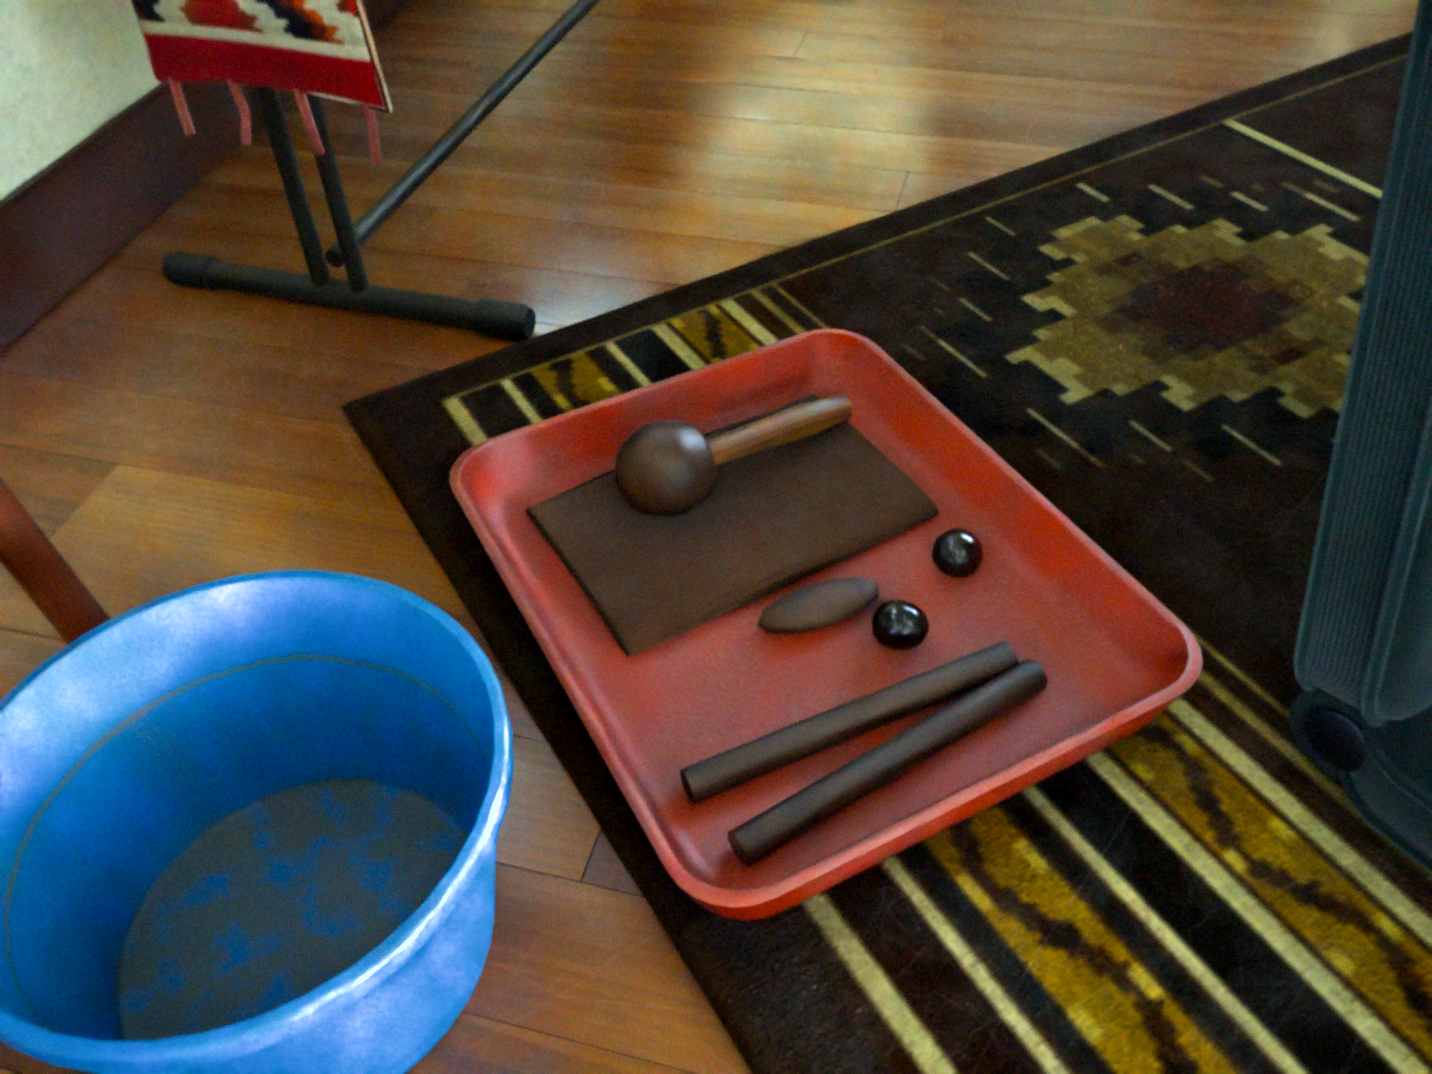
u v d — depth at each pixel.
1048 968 0.547
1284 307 0.914
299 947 0.575
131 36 1.039
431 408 0.858
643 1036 0.542
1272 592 0.707
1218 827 0.596
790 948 0.558
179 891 0.598
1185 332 0.895
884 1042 0.526
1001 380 0.860
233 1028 0.412
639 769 0.620
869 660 0.669
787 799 0.590
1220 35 1.296
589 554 0.721
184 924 0.585
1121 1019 0.529
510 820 0.625
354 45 0.774
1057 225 1.010
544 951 0.572
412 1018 0.496
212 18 0.795
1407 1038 0.520
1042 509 0.702
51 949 0.522
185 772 0.600
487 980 0.563
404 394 0.871
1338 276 0.941
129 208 1.049
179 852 0.610
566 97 1.241
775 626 0.674
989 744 0.626
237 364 0.923
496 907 0.589
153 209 1.078
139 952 0.576
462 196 1.099
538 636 0.641
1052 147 1.129
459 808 0.610
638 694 0.657
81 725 0.550
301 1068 0.464
